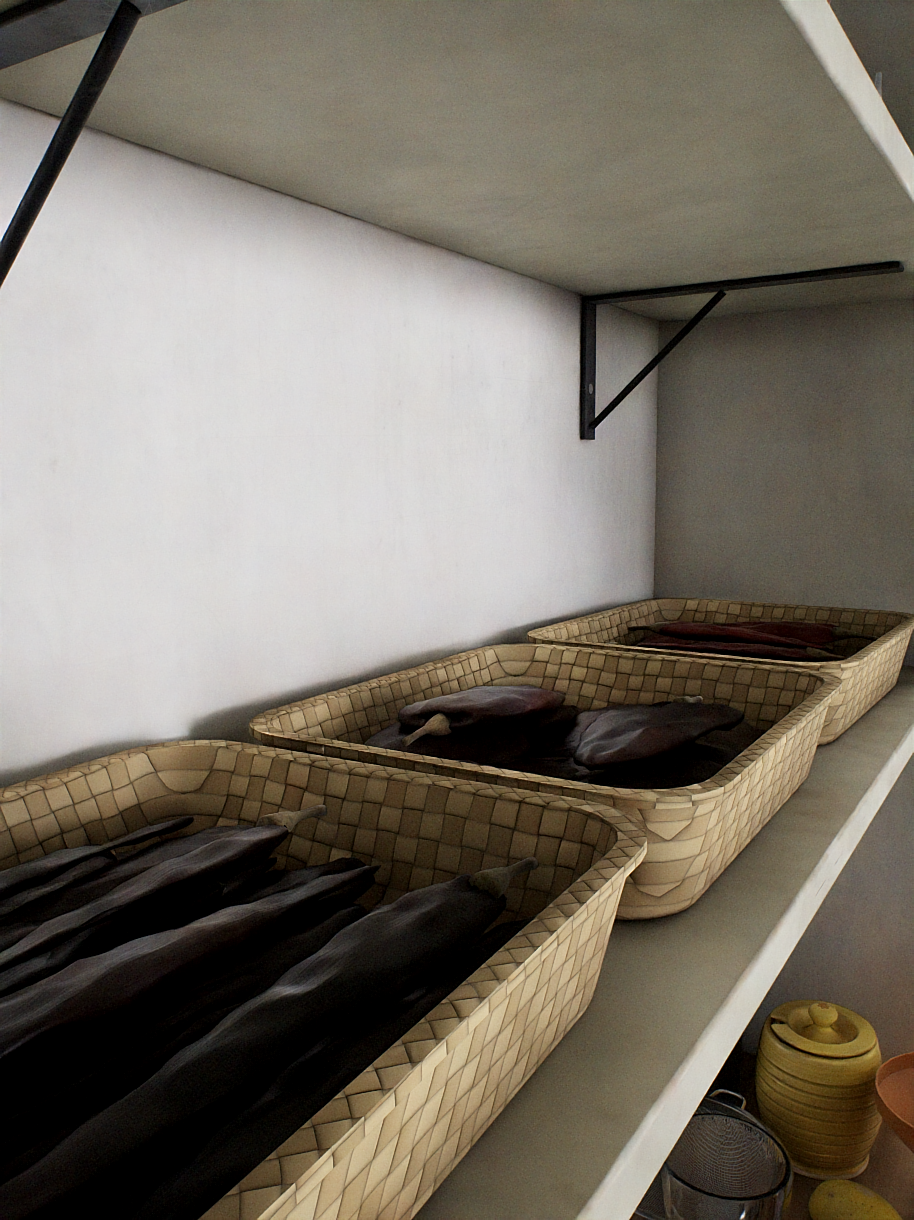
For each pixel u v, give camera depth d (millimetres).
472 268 641
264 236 481
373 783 367
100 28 295
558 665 623
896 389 819
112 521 416
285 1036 218
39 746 394
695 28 308
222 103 366
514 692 490
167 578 444
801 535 874
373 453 565
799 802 496
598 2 290
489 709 459
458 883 294
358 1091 178
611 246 605
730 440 897
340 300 532
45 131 378
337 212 525
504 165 443
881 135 423
